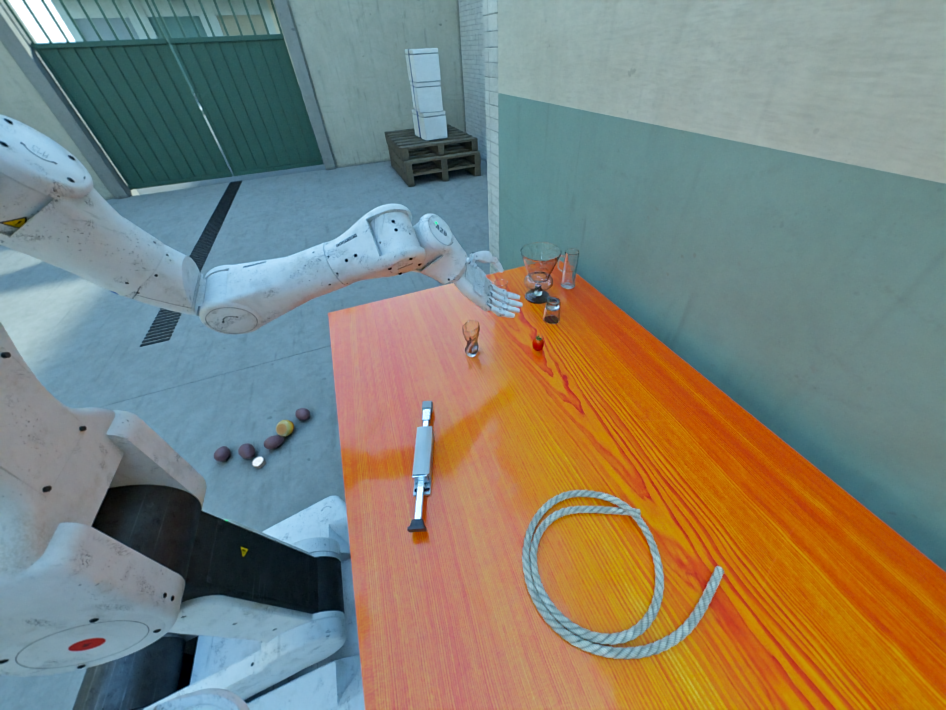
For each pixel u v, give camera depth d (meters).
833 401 0.639
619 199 0.998
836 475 0.669
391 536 0.571
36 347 2.189
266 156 4.934
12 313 2.502
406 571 0.532
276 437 1.545
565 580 0.516
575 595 0.501
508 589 0.510
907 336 0.525
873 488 0.619
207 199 4.337
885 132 0.489
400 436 0.718
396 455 0.685
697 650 0.452
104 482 0.396
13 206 0.364
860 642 0.451
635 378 0.814
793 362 0.685
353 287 2.595
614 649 0.447
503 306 0.763
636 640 0.461
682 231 0.835
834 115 0.533
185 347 2.132
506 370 0.850
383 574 0.531
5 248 3.407
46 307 2.547
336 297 2.498
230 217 3.821
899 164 0.485
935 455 0.533
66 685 0.992
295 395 1.799
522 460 0.666
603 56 0.911
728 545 0.542
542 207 1.403
